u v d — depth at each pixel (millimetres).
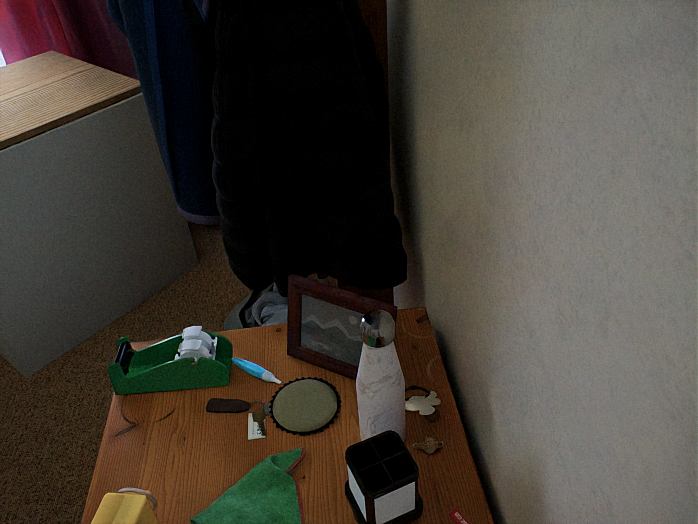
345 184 1171
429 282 1229
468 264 891
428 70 1006
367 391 853
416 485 797
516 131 626
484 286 818
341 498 881
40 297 2061
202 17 1297
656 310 405
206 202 1378
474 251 848
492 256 764
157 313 2353
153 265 2382
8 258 1929
